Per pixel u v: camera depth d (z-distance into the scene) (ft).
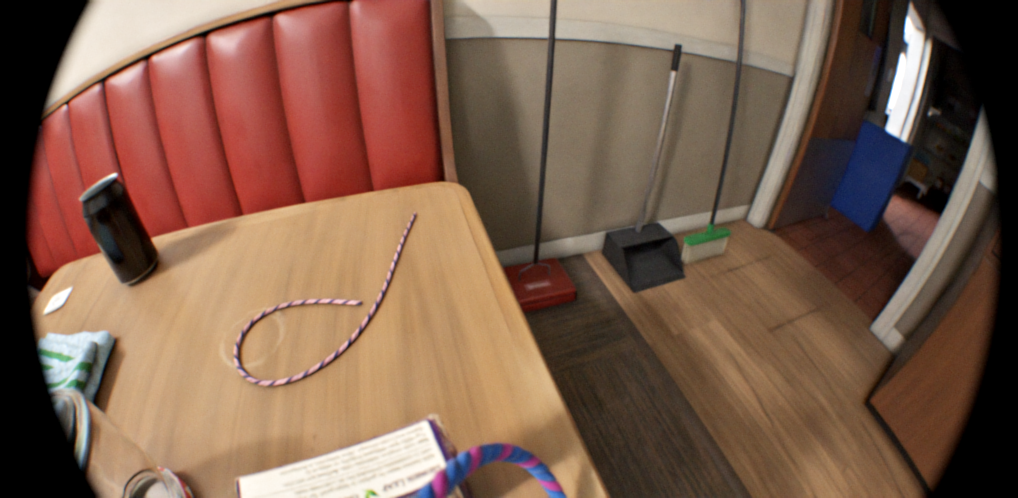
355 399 0.624
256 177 2.341
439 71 2.499
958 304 1.426
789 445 2.484
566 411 0.634
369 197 1.293
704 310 4.080
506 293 0.897
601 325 3.905
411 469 0.328
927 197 9.034
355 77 2.359
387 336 0.763
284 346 0.709
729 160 4.939
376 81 2.380
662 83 3.752
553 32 2.522
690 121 4.227
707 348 3.587
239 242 1.032
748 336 3.694
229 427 0.518
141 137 1.775
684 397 3.092
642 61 3.505
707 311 4.064
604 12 3.048
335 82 2.277
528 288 4.040
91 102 1.371
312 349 0.712
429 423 0.377
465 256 1.013
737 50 3.718
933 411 1.538
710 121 4.335
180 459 0.423
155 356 0.604
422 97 2.562
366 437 0.561
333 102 2.334
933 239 2.441
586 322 3.942
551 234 4.620
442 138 2.735
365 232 1.099
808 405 2.806
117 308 0.697
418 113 2.602
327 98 2.300
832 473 2.101
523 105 3.431
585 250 4.993
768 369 3.272
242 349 0.682
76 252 1.770
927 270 2.554
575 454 0.558
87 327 0.595
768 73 4.126
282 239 1.055
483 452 0.351
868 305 3.968
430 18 2.332
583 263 4.805
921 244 5.608
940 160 8.661
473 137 3.472
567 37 3.097
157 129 1.859
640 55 3.452
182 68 1.729
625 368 3.417
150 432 0.440
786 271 4.718
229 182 2.317
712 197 5.326
